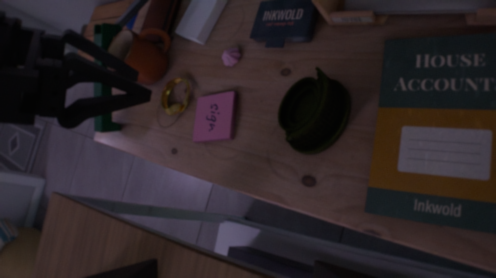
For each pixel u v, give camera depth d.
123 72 0.323
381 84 0.394
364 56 0.433
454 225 0.313
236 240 1.161
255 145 0.494
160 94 0.651
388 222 0.365
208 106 0.554
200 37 0.604
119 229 0.569
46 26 2.241
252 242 1.124
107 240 0.581
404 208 0.345
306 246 1.016
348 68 0.442
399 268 0.853
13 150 2.918
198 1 0.626
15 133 2.994
